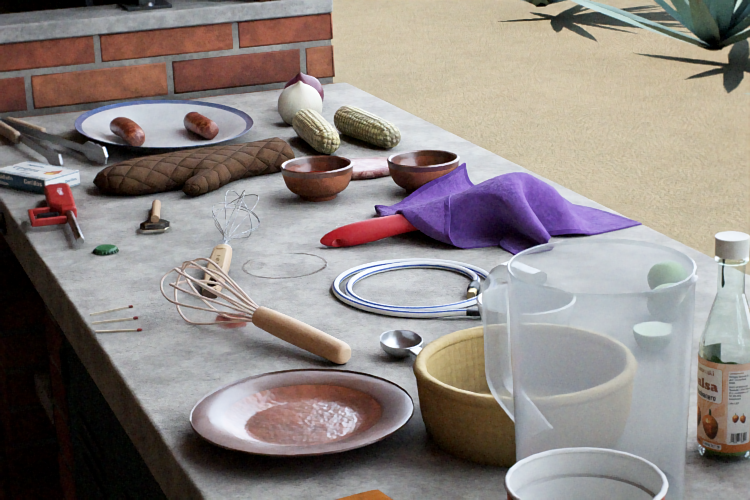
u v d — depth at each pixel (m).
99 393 1.924
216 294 1.764
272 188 2.279
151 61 2.874
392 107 2.774
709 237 5.096
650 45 8.406
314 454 1.351
